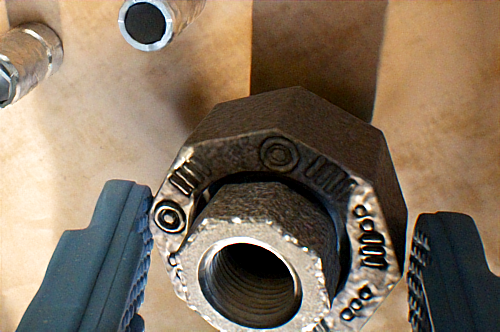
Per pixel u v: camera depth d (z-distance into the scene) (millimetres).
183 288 165
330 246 158
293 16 200
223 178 174
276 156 160
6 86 224
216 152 166
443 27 187
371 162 162
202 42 213
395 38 192
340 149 161
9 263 271
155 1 183
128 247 156
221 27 209
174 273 182
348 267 165
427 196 203
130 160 236
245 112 176
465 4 183
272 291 170
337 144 163
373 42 195
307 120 167
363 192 156
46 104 241
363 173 156
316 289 152
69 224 254
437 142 197
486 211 198
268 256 179
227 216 155
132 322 167
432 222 162
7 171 256
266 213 152
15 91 209
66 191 250
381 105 200
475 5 182
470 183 197
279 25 203
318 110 174
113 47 224
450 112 193
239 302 167
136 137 232
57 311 137
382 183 162
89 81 232
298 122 165
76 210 251
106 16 222
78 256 152
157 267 246
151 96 225
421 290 163
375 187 155
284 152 160
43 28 228
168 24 184
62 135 243
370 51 196
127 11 196
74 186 248
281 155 160
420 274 162
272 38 205
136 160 235
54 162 247
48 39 225
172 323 251
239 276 174
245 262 175
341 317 168
